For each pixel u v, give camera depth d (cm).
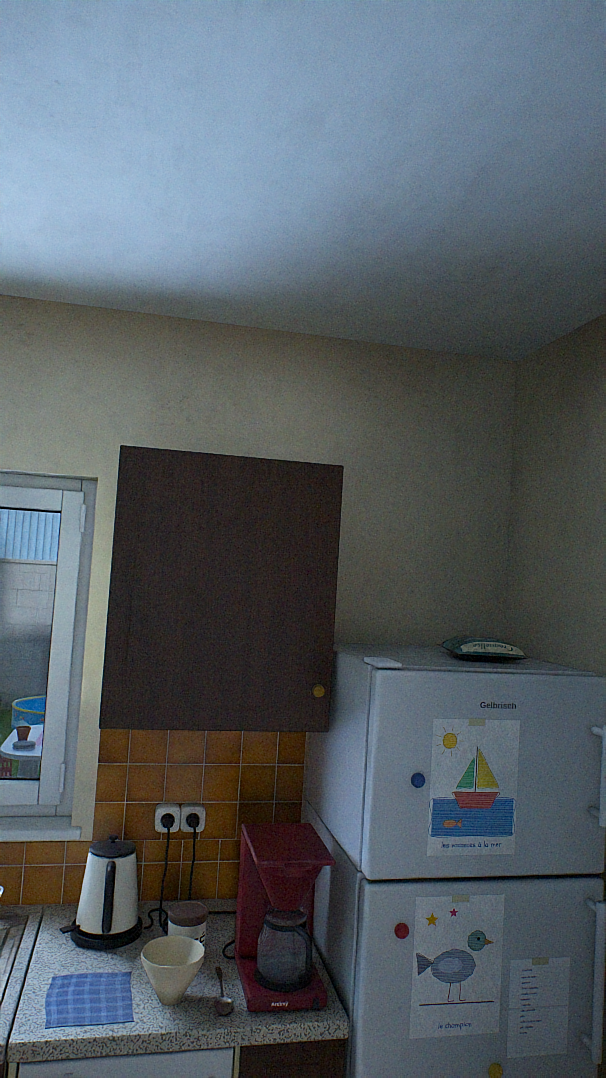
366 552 231.0
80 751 210.4
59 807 216.5
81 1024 153.3
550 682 171.1
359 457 232.1
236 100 118.4
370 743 163.7
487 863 165.7
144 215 159.1
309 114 120.8
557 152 127.2
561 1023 167.5
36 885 205.5
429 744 164.2
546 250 164.1
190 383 222.0
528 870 167.7
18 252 182.2
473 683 167.1
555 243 160.5
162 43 106.5
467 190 141.1
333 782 190.3
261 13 99.6
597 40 100.9
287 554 191.5
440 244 164.3
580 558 201.3
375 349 234.9
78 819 209.4
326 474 195.1
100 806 210.1
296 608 191.3
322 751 203.1
